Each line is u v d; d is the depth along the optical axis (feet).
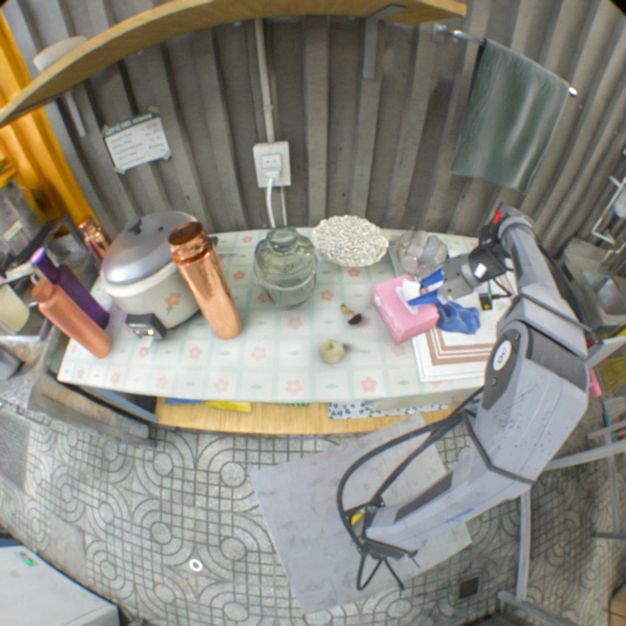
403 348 1.811
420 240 2.322
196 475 3.534
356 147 1.850
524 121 1.081
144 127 1.471
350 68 1.271
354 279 2.154
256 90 1.384
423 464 1.380
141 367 1.752
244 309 2.015
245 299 2.066
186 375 1.725
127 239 1.477
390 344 1.831
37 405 1.459
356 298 2.050
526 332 0.450
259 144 1.784
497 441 0.432
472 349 1.774
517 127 1.135
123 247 1.437
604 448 1.300
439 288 1.427
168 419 3.408
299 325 1.929
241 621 2.089
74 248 2.354
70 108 1.011
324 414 3.483
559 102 0.793
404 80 1.305
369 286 2.113
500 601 1.784
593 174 1.411
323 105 1.522
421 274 2.044
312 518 1.240
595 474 2.656
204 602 2.242
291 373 1.734
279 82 1.383
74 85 0.839
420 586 2.377
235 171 2.042
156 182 1.995
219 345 1.851
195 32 0.860
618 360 3.324
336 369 1.743
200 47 0.983
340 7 0.655
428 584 2.374
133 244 1.440
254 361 1.783
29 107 0.590
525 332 0.450
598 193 1.582
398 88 1.378
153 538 2.818
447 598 2.133
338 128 1.753
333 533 1.183
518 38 0.622
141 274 1.400
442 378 1.667
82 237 2.204
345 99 1.515
